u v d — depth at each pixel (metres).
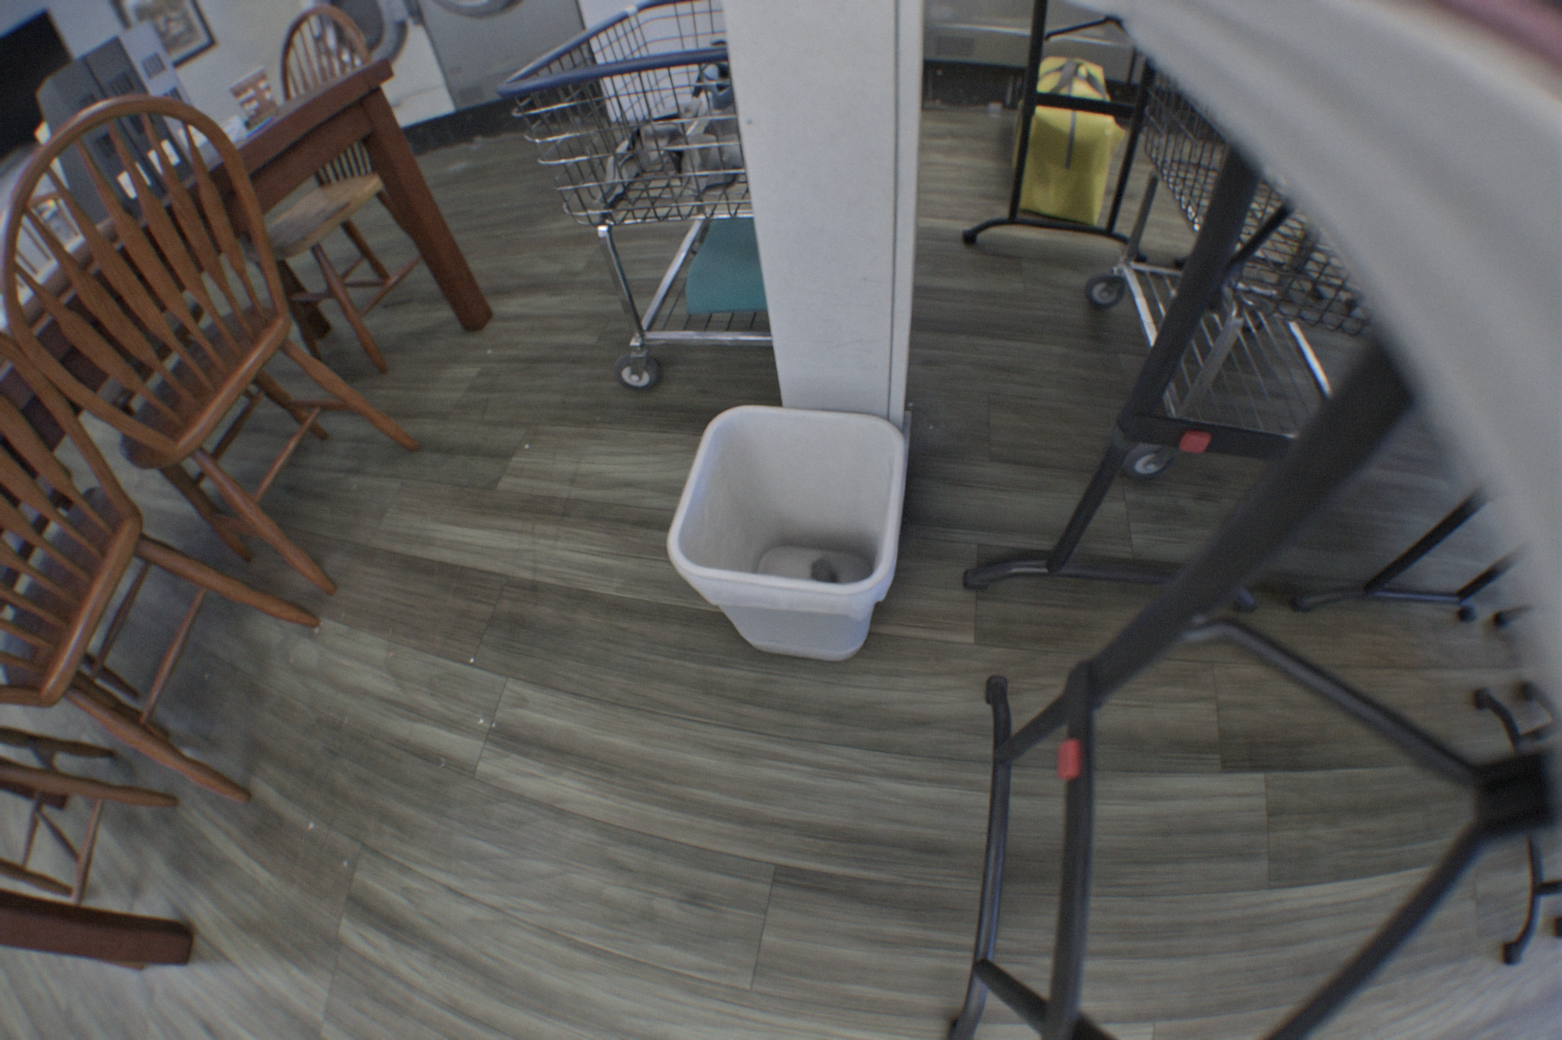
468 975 0.609
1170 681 0.781
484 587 0.983
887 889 0.670
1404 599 0.708
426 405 1.294
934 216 1.559
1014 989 0.398
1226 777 0.684
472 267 1.672
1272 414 1.058
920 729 0.791
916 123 0.449
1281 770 0.671
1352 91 0.065
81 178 0.480
